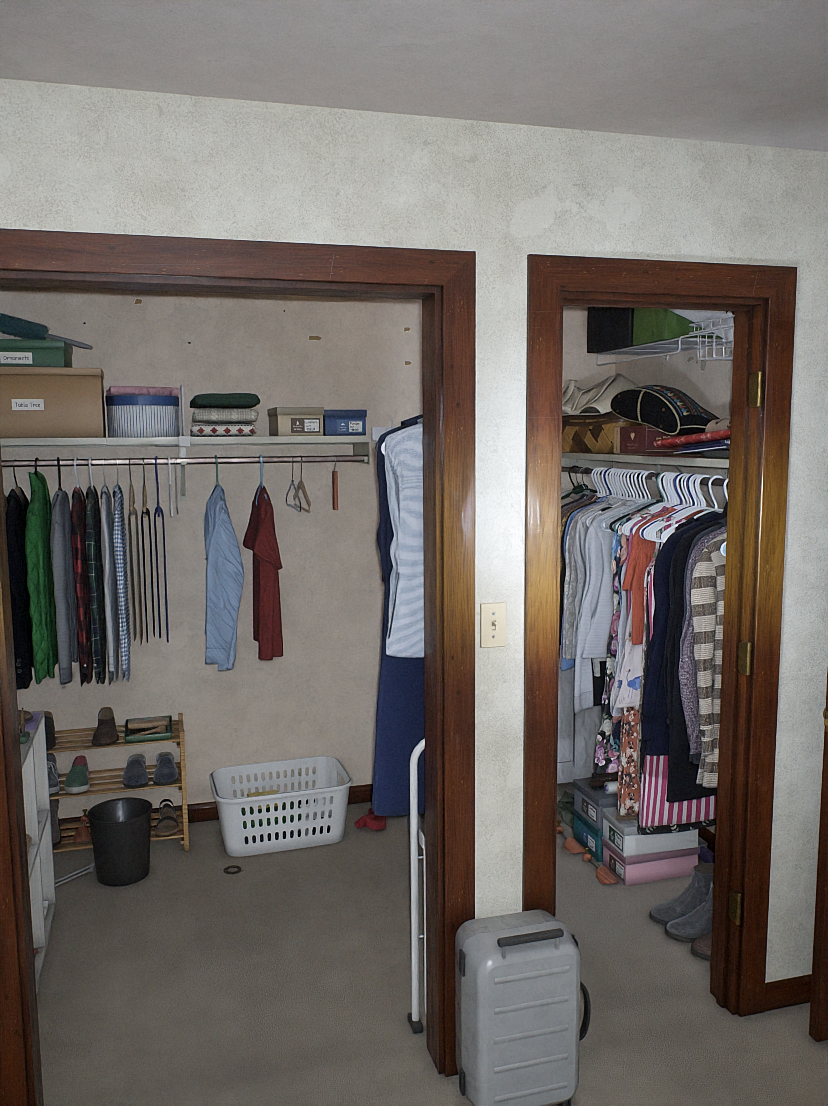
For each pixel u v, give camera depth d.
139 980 2.892
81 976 2.916
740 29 1.689
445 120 2.150
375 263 2.132
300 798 3.755
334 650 4.158
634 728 3.388
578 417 4.044
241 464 3.945
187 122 2.000
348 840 3.878
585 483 4.393
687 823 3.337
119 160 1.972
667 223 2.334
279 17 1.626
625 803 3.409
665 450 3.542
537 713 2.388
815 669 2.627
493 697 2.365
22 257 1.931
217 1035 2.624
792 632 2.590
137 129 1.975
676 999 2.774
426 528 2.351
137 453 3.825
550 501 2.325
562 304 2.284
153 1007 2.755
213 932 3.168
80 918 3.267
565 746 4.251
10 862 2.076
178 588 3.938
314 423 3.681
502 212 2.214
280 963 2.979
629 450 3.640
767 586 2.531
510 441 2.292
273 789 4.083
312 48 1.758
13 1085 2.139
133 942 3.109
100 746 3.650
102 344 3.737
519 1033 2.236
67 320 3.690
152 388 3.554
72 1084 2.430
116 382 3.769
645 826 3.264
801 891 2.711
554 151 2.231
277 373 3.939
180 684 3.990
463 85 1.950
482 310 2.231
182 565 3.930
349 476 4.079
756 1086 2.403
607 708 3.430
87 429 3.466
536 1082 2.266
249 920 3.245
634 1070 2.467
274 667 4.093
